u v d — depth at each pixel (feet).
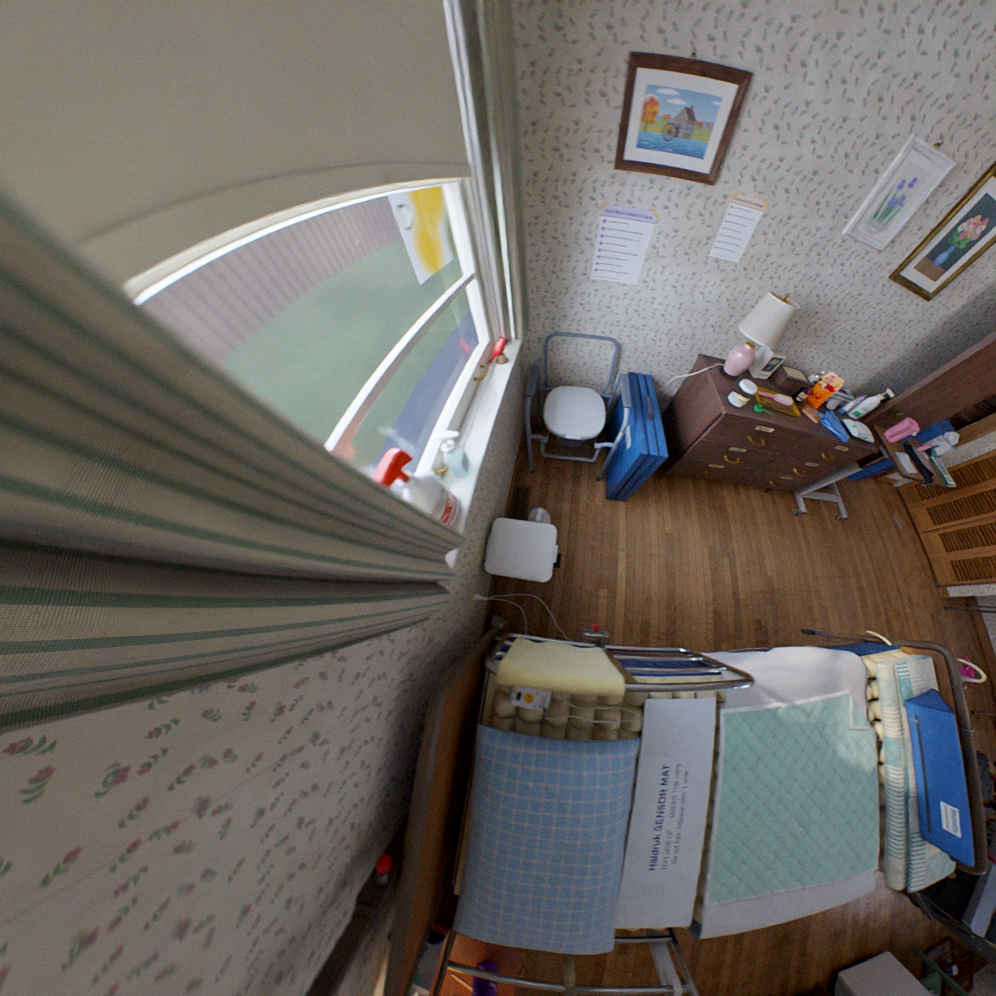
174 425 0.214
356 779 0.760
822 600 3.485
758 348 2.889
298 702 0.578
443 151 0.851
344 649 0.856
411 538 1.100
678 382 3.988
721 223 1.676
